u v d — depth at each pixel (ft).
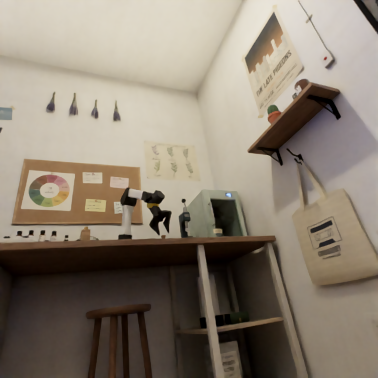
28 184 5.889
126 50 7.668
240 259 6.290
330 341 3.930
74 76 7.895
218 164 7.609
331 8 4.214
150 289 5.790
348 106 3.849
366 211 3.524
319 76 4.370
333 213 3.862
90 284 5.423
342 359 3.738
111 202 6.379
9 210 5.544
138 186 6.847
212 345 3.851
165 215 4.905
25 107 6.823
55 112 7.069
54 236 5.301
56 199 5.950
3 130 6.322
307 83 4.035
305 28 4.717
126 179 6.817
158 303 5.712
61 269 4.878
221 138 7.519
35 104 6.969
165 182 7.248
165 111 8.546
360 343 3.511
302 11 4.807
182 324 5.683
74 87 7.697
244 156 6.358
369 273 3.369
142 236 6.293
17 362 4.482
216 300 5.142
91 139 7.065
